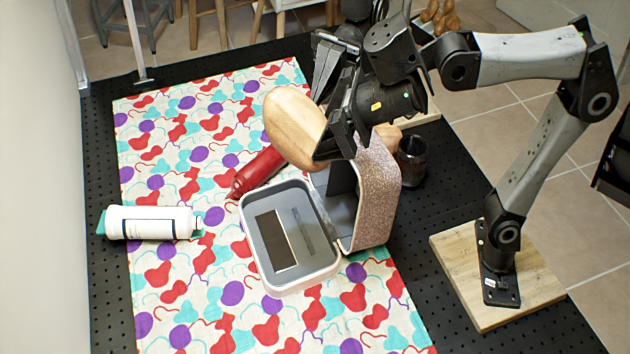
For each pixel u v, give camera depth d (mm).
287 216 1243
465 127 2822
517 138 2769
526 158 982
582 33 874
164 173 1338
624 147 2357
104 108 1499
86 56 3223
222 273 1149
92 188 1306
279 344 1044
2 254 654
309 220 1235
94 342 1047
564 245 2332
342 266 1161
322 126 953
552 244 2335
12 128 800
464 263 1146
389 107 866
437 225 1235
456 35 847
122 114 1481
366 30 1087
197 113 1485
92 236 1213
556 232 2377
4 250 664
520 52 829
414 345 1043
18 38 943
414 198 1288
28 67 975
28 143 874
